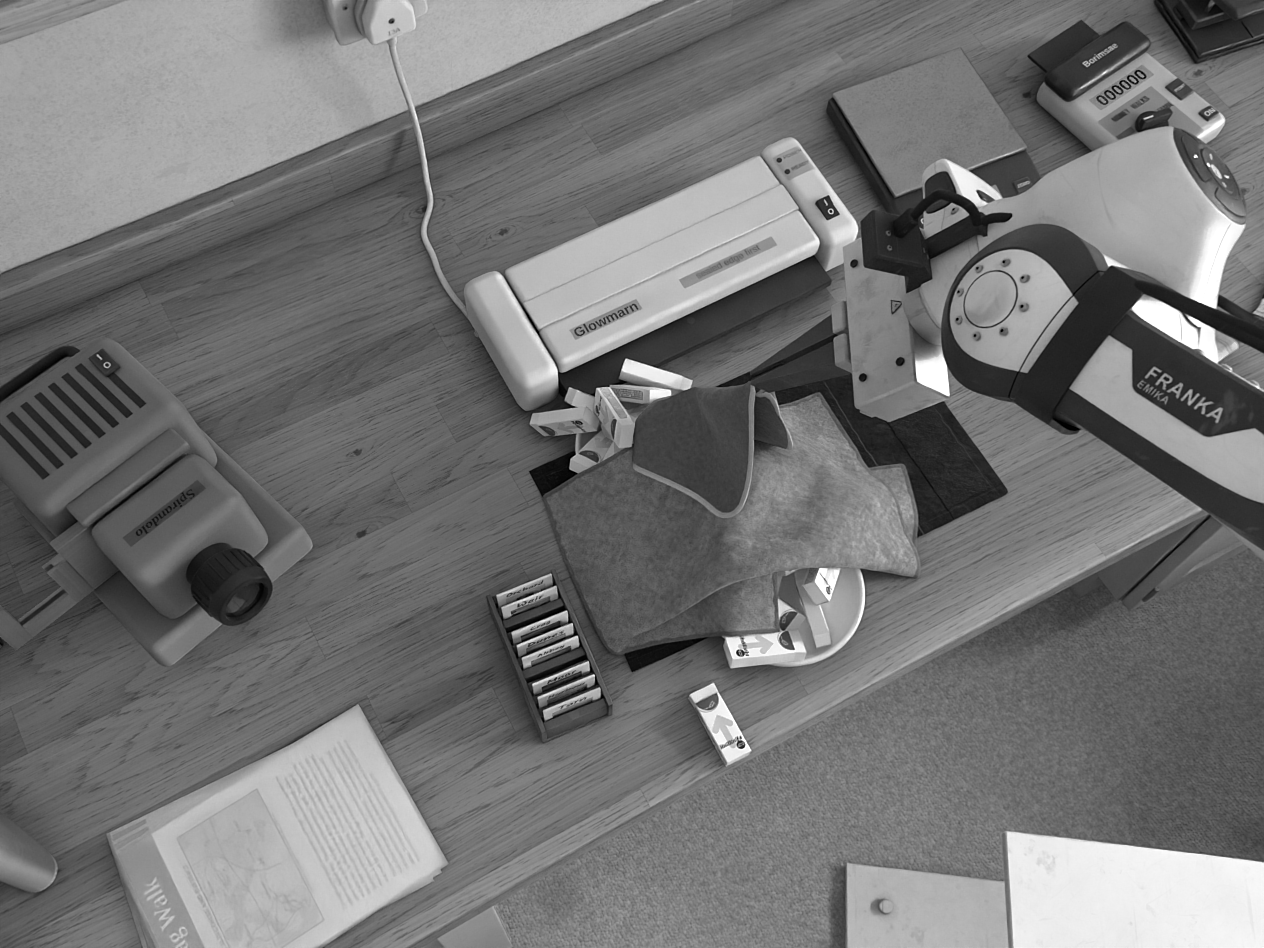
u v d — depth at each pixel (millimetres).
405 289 1324
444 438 1255
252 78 1213
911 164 1346
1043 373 734
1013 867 1273
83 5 780
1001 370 757
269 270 1332
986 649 1961
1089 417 723
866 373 955
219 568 1045
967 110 1373
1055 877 1270
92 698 1151
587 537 1198
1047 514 1222
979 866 1835
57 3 771
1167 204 799
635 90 1427
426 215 1353
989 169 1353
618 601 1166
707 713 1130
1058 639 1968
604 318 1235
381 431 1258
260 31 1175
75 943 1071
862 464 1236
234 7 1142
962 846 1846
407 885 1081
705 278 1253
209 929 1069
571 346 1223
